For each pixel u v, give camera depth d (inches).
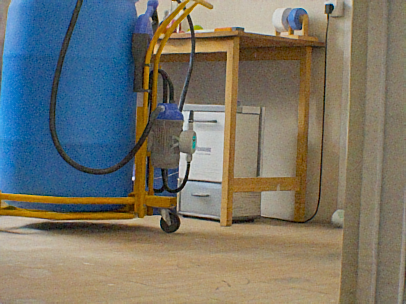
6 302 88.66
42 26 144.42
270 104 185.31
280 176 183.43
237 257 126.58
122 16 148.24
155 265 116.60
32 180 145.08
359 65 65.78
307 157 179.07
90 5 144.86
